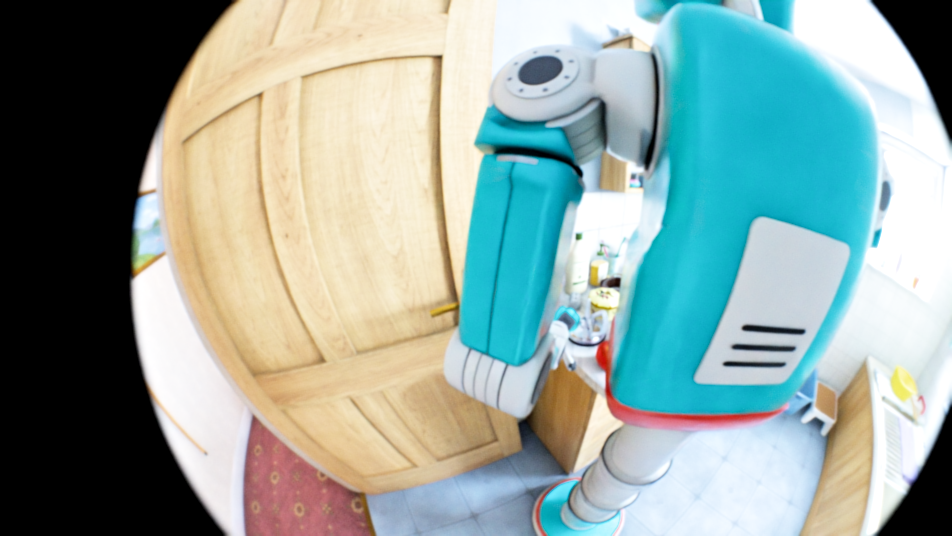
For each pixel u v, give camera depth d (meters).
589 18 0.534
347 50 0.190
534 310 0.149
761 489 0.554
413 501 0.648
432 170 0.409
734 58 0.051
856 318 0.690
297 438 0.341
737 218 0.080
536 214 0.133
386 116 0.313
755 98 0.055
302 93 0.184
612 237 1.018
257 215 0.212
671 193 0.094
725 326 0.098
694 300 0.100
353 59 0.209
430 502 0.670
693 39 0.055
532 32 0.484
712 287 0.095
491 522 0.637
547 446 1.011
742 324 0.094
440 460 0.734
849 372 0.694
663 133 0.101
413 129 0.354
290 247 0.276
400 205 0.401
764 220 0.074
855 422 0.376
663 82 0.090
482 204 0.141
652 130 0.114
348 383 0.431
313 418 0.388
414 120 0.347
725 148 0.070
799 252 0.072
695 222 0.088
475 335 0.163
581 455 0.735
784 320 0.086
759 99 0.055
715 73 0.058
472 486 0.799
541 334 0.169
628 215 1.028
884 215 0.055
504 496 0.772
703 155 0.076
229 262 0.179
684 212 0.089
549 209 0.131
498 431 0.834
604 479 0.282
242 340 0.222
